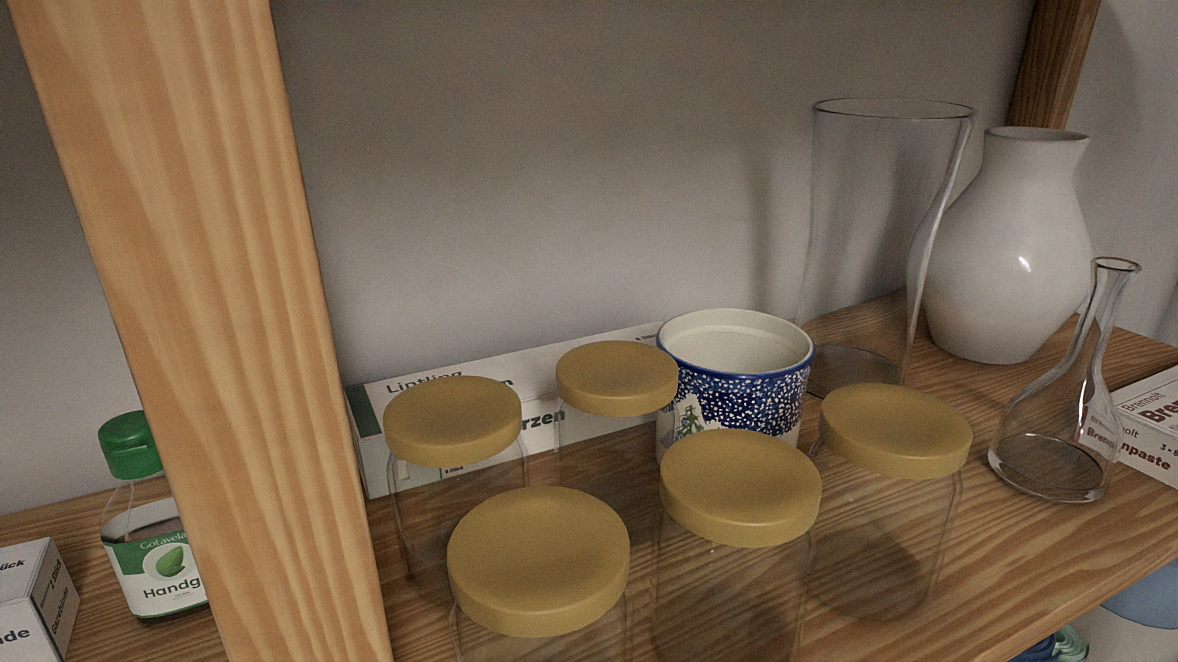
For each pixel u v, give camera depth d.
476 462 0.329
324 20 0.417
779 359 0.479
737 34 0.550
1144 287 1.034
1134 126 0.856
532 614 0.233
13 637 0.321
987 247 0.560
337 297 0.486
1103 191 0.881
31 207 0.387
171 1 0.097
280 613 0.144
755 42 0.561
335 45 0.425
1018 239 0.549
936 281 0.595
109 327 0.428
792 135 0.615
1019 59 0.713
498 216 0.517
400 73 0.448
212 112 0.104
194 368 0.117
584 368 0.389
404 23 0.438
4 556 0.339
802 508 0.279
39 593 0.327
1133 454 0.471
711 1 0.529
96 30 0.094
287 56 0.415
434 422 0.339
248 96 0.105
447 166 0.485
